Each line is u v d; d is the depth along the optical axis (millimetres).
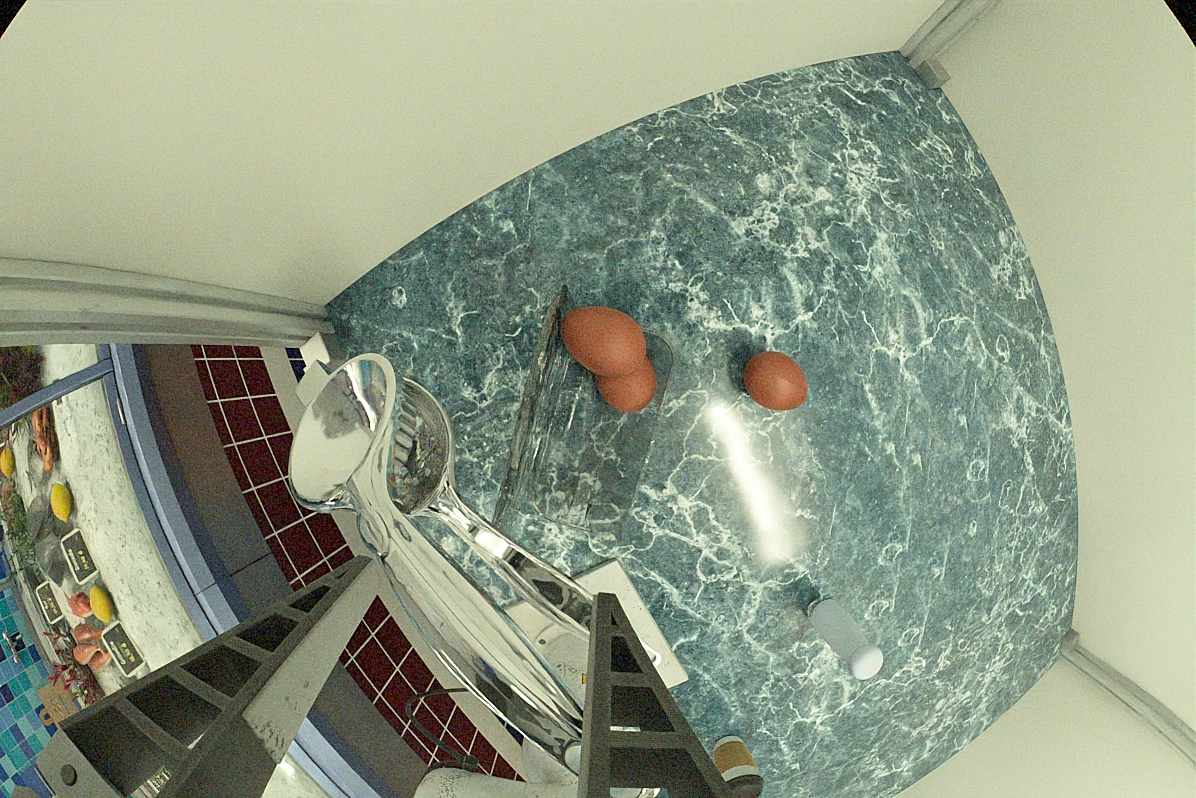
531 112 337
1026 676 511
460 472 487
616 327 360
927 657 504
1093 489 417
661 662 497
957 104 389
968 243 430
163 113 109
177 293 234
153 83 87
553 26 233
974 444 463
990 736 503
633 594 486
